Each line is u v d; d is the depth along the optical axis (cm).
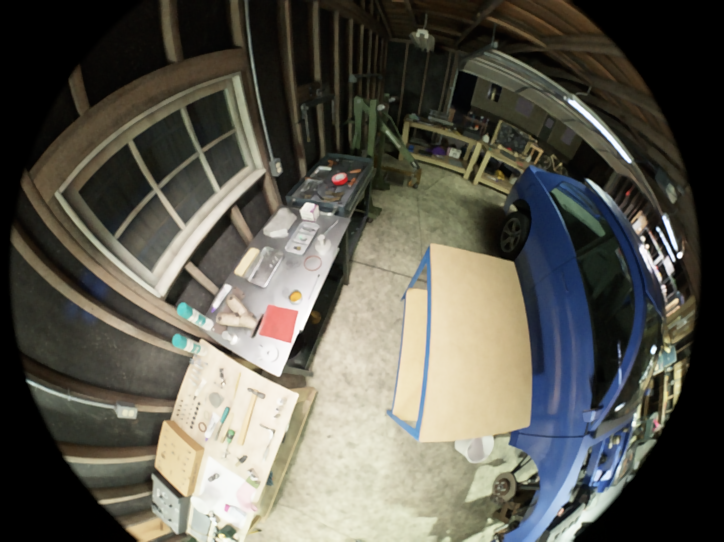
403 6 64.7
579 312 69.3
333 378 148.5
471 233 241.3
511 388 68.7
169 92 28.0
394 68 244.2
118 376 34.7
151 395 52.6
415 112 316.2
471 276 104.6
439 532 52.7
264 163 102.1
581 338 61.3
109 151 19.6
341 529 64.5
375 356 159.4
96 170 17.5
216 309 89.0
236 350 78.7
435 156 326.3
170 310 64.0
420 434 62.4
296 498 83.5
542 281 114.3
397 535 57.5
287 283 99.0
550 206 115.5
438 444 114.2
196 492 32.6
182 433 51.4
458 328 88.1
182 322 72.2
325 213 124.8
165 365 66.3
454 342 84.4
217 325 81.4
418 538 51.6
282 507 75.1
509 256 178.4
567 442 33.2
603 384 37.1
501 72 143.0
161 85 22.9
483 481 83.1
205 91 44.3
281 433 64.5
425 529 58.6
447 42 158.3
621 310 73.1
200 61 29.4
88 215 19.8
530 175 149.2
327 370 152.0
